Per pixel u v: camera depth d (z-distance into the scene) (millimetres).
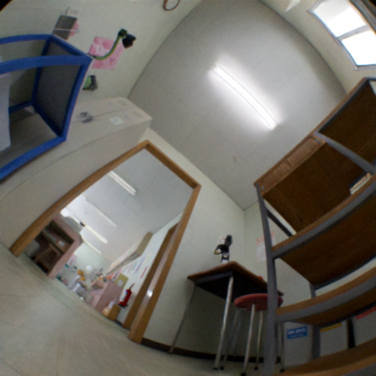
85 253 6340
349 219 297
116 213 4080
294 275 1182
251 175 2421
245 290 1046
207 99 1916
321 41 719
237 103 1841
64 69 405
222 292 1158
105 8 455
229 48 1388
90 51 805
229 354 943
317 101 1418
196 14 1121
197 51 1510
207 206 2129
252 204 2708
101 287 3042
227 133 2139
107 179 3381
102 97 1575
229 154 2323
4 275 167
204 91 1855
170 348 716
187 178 2246
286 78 1411
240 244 2130
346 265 403
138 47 1255
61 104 525
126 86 1821
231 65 1537
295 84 1412
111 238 5163
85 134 844
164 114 2198
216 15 1084
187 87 1871
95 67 1043
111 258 6566
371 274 132
